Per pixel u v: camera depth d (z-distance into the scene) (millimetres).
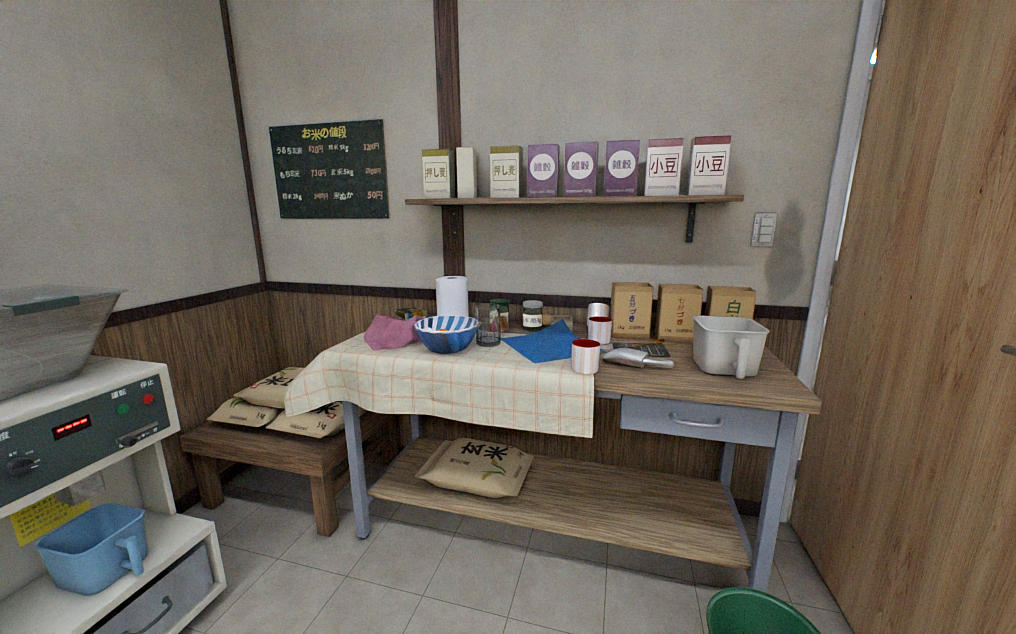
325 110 1897
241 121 2010
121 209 1556
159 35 1645
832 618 1354
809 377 1611
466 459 1742
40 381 1074
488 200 1570
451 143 1776
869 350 1297
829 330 1532
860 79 1363
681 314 1534
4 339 966
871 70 4548
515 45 1625
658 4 1472
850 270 1420
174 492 1808
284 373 1971
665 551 1393
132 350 1619
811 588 1461
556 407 1248
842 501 1396
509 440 2042
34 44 1304
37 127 1322
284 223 2096
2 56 1239
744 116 1481
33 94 1308
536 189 1594
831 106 1410
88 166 1453
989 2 941
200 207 1845
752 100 1464
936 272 1051
